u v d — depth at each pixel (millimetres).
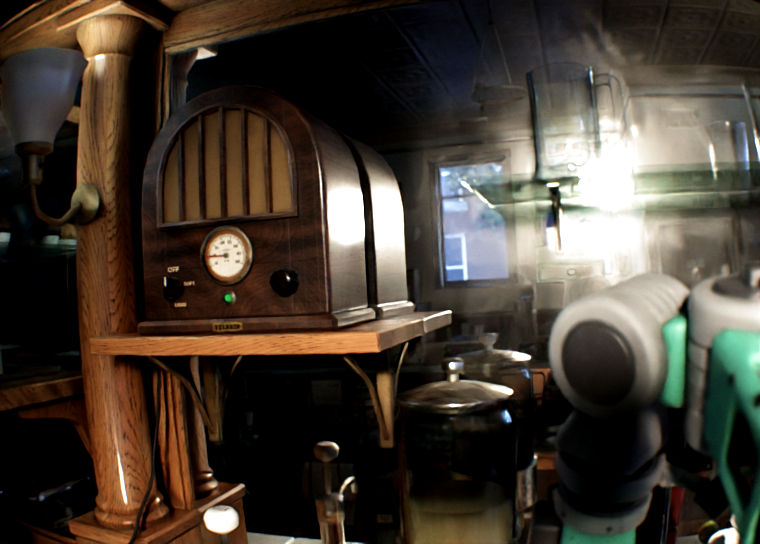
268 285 745
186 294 772
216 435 960
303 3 909
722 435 253
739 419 241
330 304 729
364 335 682
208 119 763
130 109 931
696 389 294
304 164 733
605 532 361
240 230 749
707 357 282
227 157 756
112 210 895
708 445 275
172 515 943
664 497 594
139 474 896
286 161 737
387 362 883
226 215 753
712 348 273
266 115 736
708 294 288
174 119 776
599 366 328
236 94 755
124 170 914
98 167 887
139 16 904
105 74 891
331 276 733
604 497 350
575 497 368
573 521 371
